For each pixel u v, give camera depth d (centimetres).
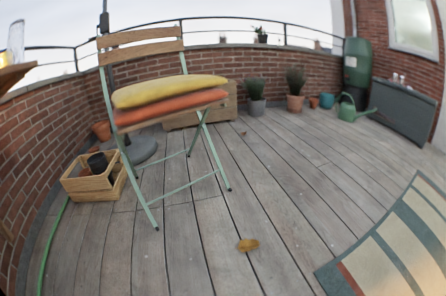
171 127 143.8
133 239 53.9
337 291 29.2
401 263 24.6
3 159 25.2
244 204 71.3
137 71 139.3
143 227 59.9
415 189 52.9
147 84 45.0
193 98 44.0
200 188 82.0
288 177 84.8
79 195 65.7
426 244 21.9
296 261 44.3
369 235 43.6
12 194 28.0
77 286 26.8
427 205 38.7
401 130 113.5
